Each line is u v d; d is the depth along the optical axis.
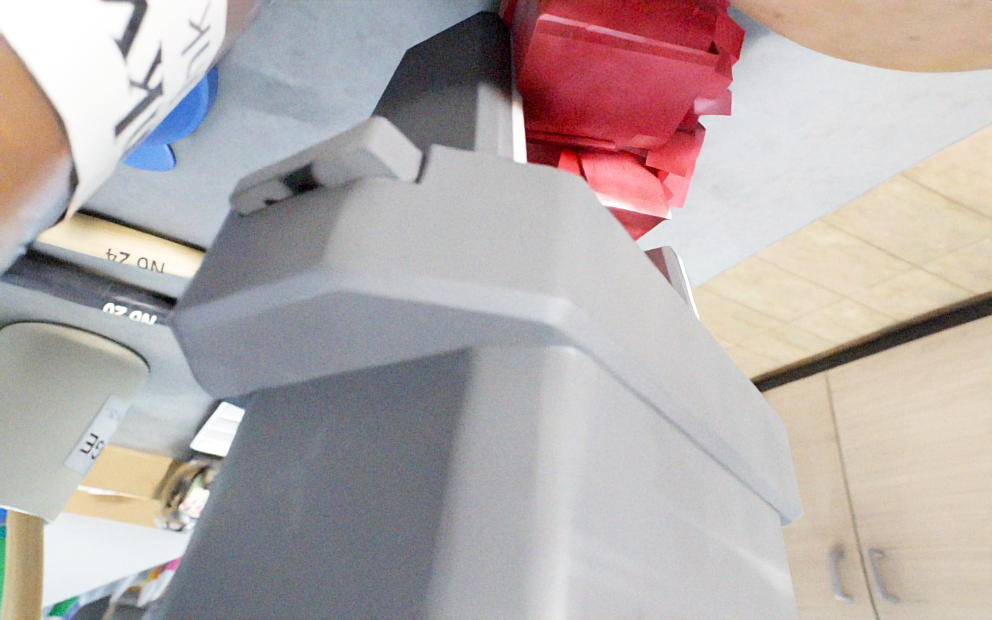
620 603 0.055
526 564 0.050
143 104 0.070
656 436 0.074
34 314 0.346
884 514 1.365
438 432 0.060
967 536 1.226
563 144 0.117
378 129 0.064
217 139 0.207
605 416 0.064
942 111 0.162
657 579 0.063
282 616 0.056
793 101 0.165
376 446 0.063
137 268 0.287
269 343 0.069
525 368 0.062
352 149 0.063
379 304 0.059
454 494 0.055
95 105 0.061
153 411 0.467
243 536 0.066
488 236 0.062
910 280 1.441
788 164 0.183
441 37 0.114
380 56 0.170
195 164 0.219
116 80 0.062
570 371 0.062
